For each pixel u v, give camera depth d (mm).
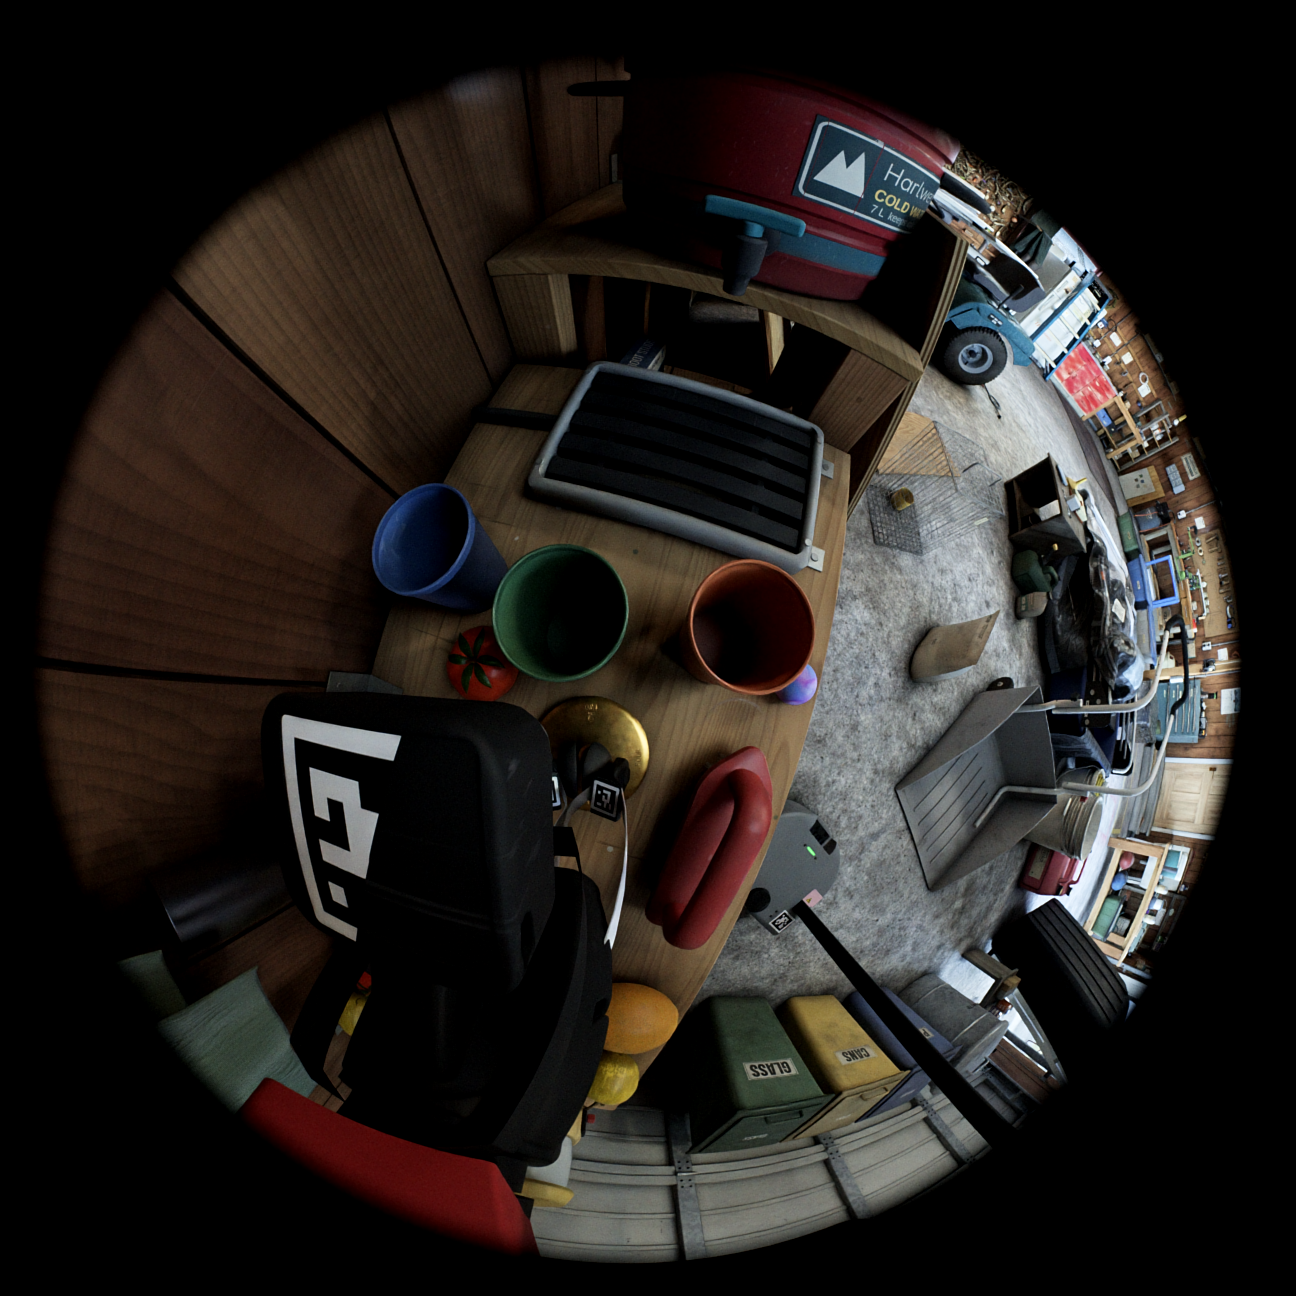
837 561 296
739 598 244
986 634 716
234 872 90
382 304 123
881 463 1062
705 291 186
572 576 229
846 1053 535
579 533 293
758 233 98
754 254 112
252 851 113
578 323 393
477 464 298
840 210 78
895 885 933
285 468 128
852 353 192
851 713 985
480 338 239
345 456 172
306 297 70
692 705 282
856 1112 331
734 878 190
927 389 1141
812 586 293
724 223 118
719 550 294
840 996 883
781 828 796
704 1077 584
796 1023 749
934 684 999
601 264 176
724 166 70
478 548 208
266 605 148
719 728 281
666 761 278
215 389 55
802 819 799
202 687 105
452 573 189
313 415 129
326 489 168
